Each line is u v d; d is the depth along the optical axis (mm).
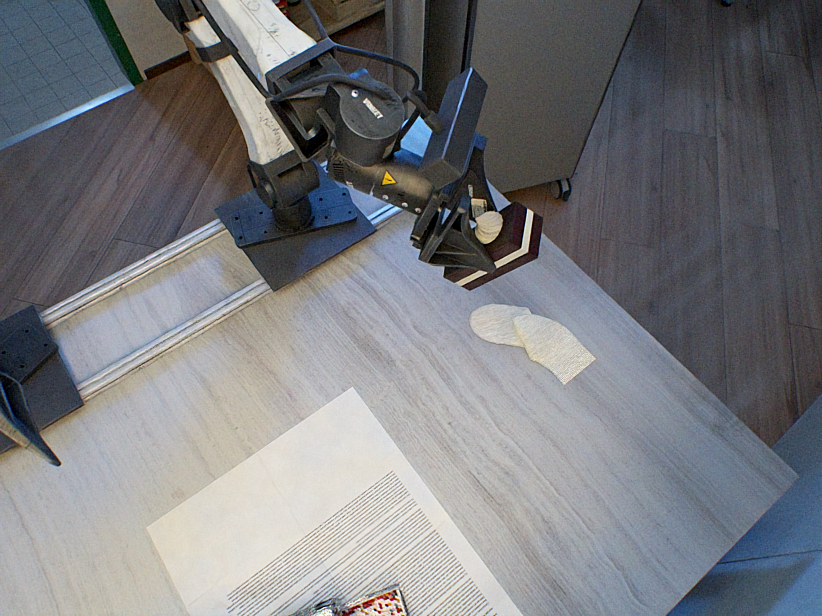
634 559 700
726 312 1678
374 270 899
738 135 2027
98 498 728
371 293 879
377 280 891
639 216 1847
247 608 669
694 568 695
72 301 847
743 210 1863
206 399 794
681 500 734
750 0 2411
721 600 857
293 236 896
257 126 729
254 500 729
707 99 2115
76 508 722
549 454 761
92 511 720
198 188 1885
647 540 710
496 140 1549
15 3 2351
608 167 1948
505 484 742
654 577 690
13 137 1985
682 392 806
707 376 1579
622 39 1365
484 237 584
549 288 887
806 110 2092
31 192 1870
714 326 1655
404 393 801
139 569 689
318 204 916
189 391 799
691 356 1608
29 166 1924
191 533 709
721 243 1798
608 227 1824
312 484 739
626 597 679
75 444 761
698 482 745
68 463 749
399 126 479
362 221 913
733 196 1892
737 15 2361
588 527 717
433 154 465
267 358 825
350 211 912
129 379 807
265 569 690
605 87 1491
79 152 1957
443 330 849
